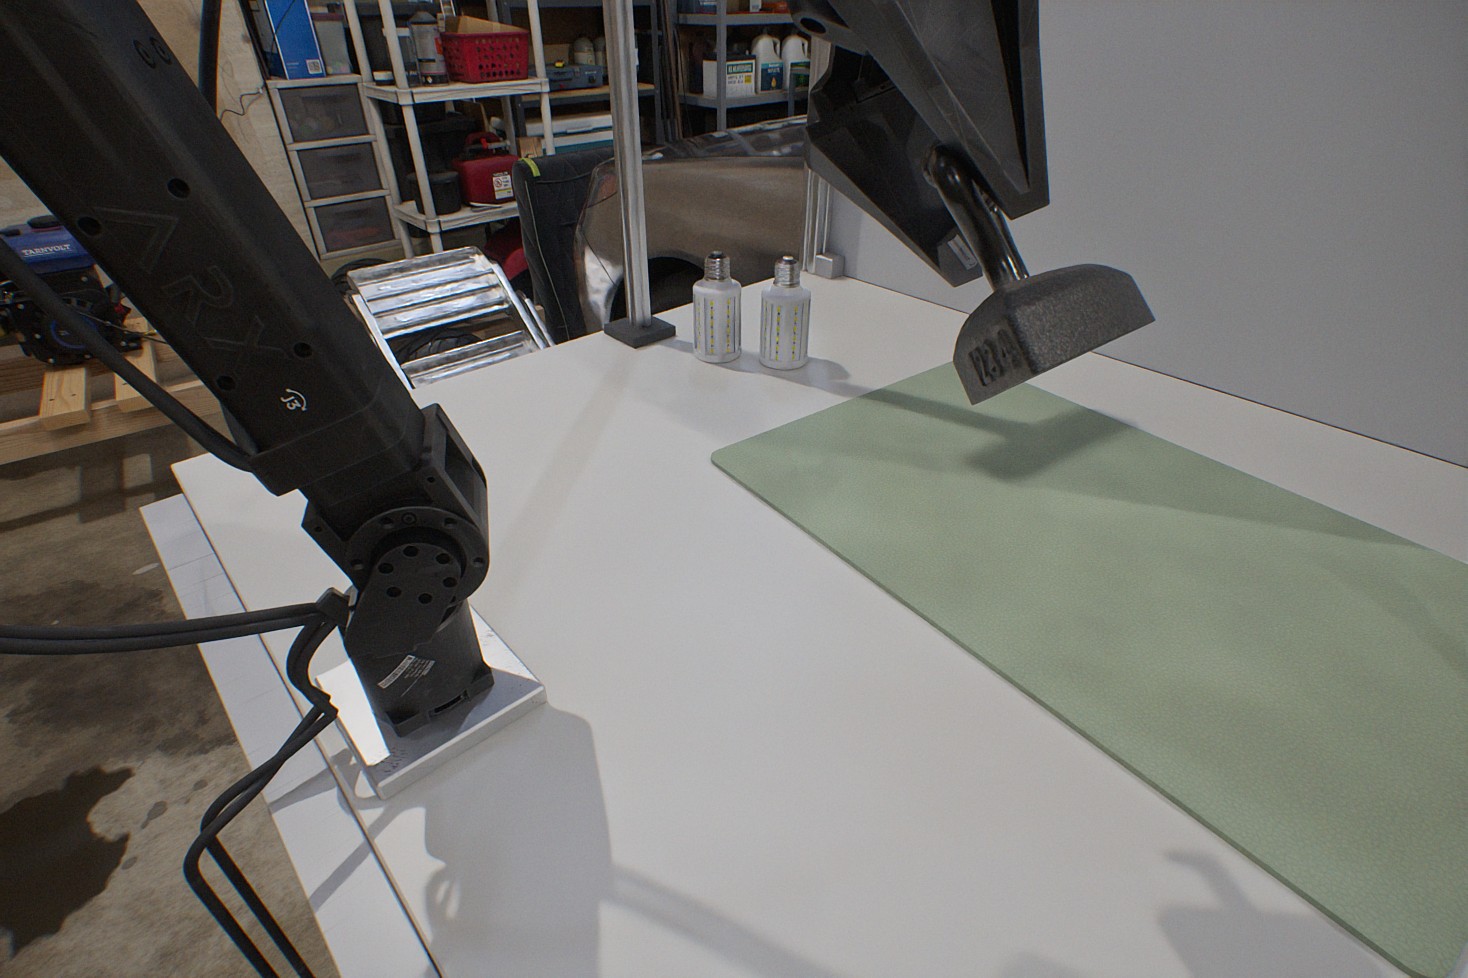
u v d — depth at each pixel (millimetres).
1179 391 724
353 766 375
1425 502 567
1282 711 398
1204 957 301
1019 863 333
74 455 2240
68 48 207
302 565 506
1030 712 403
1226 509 552
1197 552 510
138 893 1154
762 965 298
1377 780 363
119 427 1921
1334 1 562
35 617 1662
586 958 300
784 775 370
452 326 2324
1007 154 189
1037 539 522
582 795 361
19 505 2023
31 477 2139
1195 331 720
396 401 311
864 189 260
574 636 450
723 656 437
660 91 3566
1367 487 584
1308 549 513
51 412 1773
